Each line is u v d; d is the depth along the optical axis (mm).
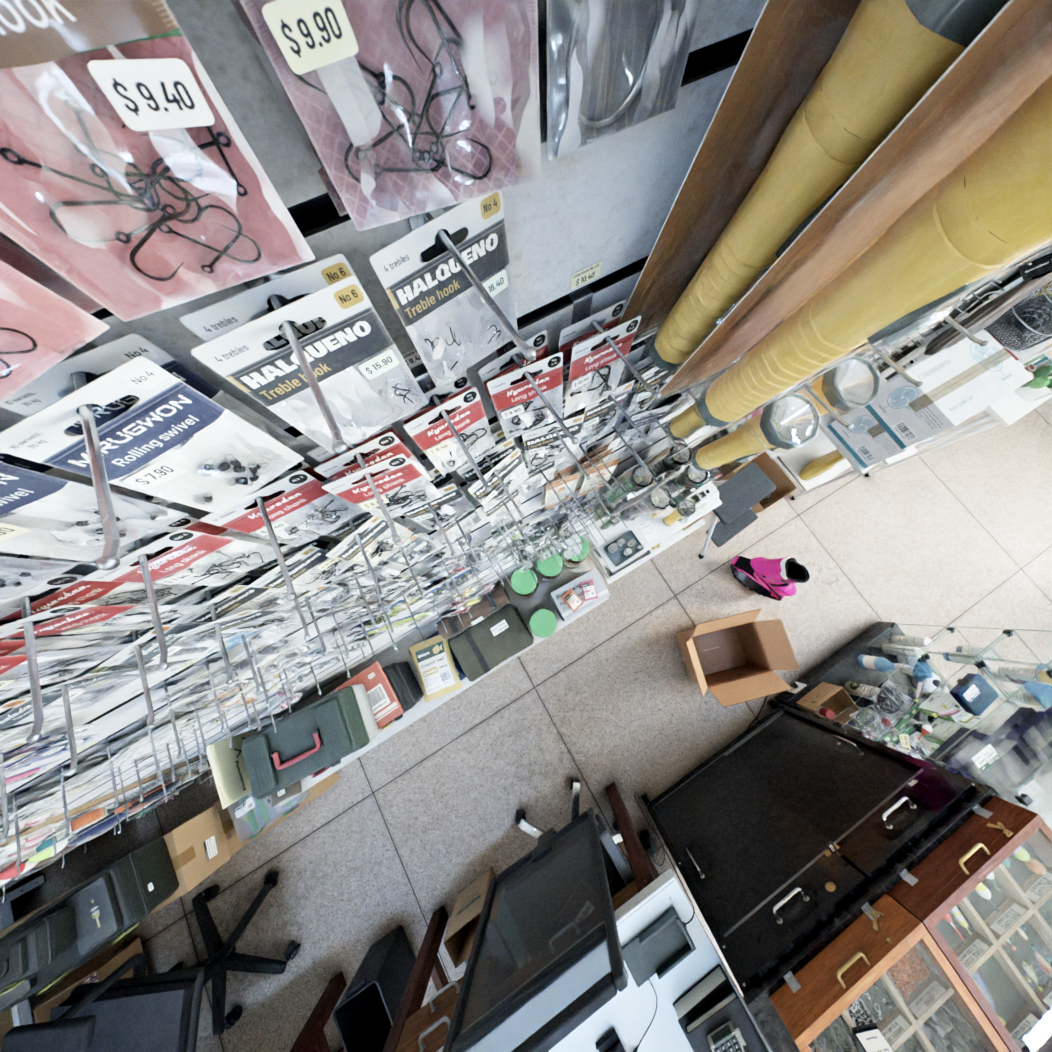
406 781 1820
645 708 1922
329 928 1666
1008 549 2176
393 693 1260
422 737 1871
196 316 149
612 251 261
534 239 219
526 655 1980
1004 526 2213
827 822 1178
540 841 1402
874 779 1222
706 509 1523
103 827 1075
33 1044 1013
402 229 176
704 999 1003
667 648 2001
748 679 1744
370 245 175
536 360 302
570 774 1839
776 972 885
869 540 2177
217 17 103
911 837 973
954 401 1363
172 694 525
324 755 1067
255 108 121
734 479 1752
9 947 1080
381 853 1742
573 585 1387
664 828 1527
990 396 1371
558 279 257
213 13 103
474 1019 825
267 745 1065
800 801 1304
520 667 1964
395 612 836
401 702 1275
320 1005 1494
